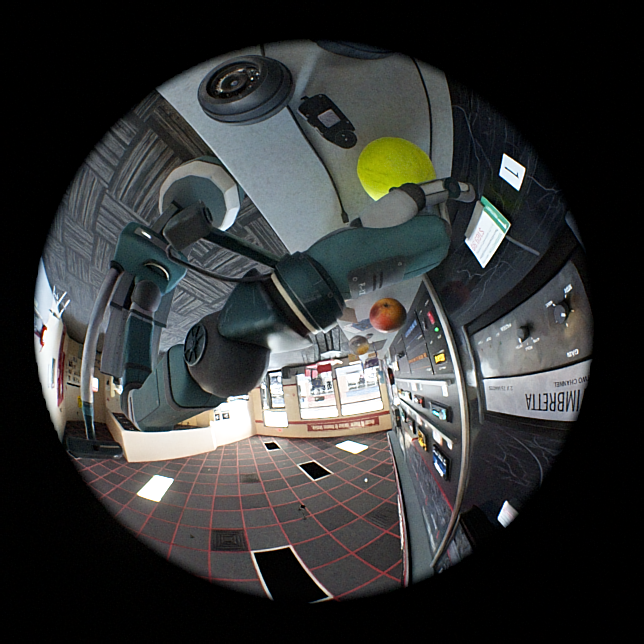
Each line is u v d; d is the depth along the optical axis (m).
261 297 0.092
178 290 1.496
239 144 0.099
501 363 0.107
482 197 0.086
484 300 0.175
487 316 0.138
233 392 0.102
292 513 1.463
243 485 2.306
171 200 0.472
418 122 0.062
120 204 0.339
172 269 0.389
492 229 0.098
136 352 0.217
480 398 0.150
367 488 2.020
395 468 1.035
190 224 0.056
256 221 1.026
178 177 0.381
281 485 2.498
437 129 0.060
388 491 1.709
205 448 3.991
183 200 0.511
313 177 0.165
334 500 1.816
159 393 0.103
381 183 0.121
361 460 3.418
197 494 1.410
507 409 0.079
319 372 4.450
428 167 0.086
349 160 0.141
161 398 0.099
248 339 0.097
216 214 0.675
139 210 0.508
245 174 0.142
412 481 0.706
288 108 0.065
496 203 0.073
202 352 0.087
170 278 0.419
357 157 0.136
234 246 0.079
